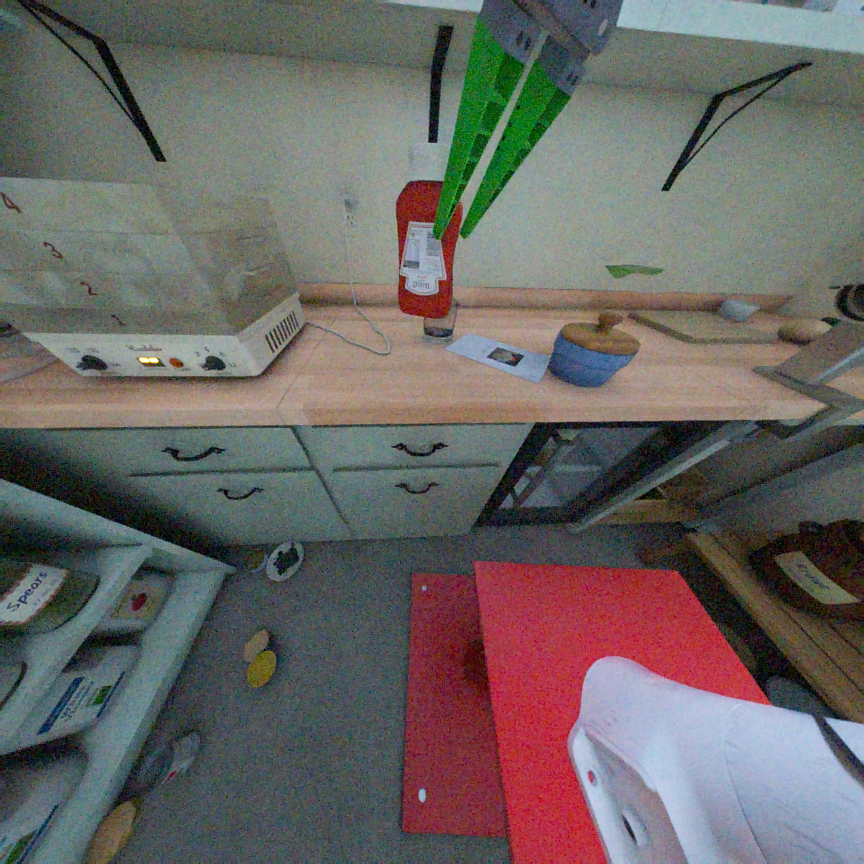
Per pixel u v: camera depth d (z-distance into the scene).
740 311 0.732
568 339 0.390
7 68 0.428
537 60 0.163
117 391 0.357
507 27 0.123
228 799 0.546
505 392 0.393
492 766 0.584
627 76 0.442
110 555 0.560
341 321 0.620
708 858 0.143
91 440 0.394
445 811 0.538
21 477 0.518
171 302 0.294
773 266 0.744
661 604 0.310
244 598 0.827
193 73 0.441
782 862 0.117
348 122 0.492
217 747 0.597
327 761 0.588
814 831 0.110
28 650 0.438
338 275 0.700
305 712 0.644
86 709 0.536
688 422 0.496
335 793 0.556
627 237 0.667
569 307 0.791
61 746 0.537
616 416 0.394
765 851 0.122
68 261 0.296
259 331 0.385
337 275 0.700
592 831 0.193
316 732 0.620
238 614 0.794
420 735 0.615
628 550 0.995
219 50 0.423
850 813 0.103
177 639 0.676
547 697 0.246
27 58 0.422
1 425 0.337
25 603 0.409
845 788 0.107
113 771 0.510
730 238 0.682
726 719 0.156
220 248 0.433
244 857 0.498
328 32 0.368
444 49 0.374
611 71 0.430
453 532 0.874
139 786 0.505
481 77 0.143
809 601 0.622
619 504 0.808
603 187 0.587
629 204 0.614
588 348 0.366
